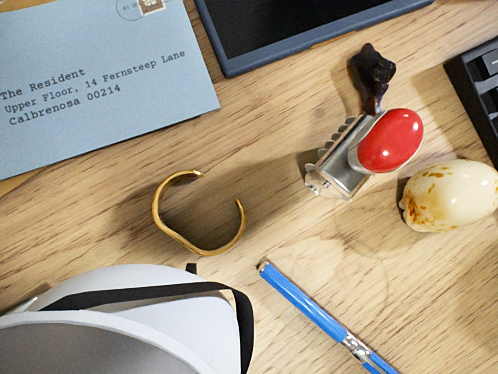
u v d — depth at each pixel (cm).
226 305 11.5
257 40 24.8
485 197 21.7
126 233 24.2
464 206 21.6
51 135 23.6
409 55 26.5
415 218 23.8
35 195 23.9
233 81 25.4
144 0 24.5
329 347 24.5
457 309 25.3
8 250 23.6
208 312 10.3
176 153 24.8
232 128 25.2
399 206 25.2
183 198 24.6
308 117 25.6
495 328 25.4
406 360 24.8
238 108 25.3
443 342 25.1
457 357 25.1
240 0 24.9
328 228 25.1
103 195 24.2
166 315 9.2
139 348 6.4
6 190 23.3
